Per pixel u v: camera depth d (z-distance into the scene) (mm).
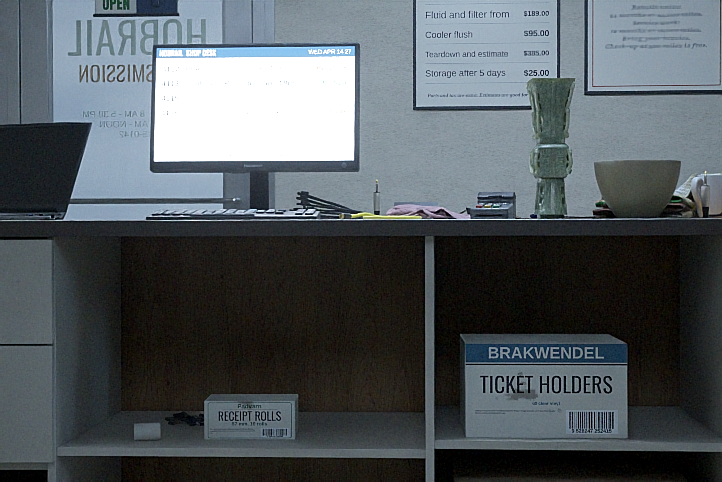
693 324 3179
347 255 3417
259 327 3433
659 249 3367
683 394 3316
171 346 3448
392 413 3390
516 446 2827
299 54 3238
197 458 3446
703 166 4867
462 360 2991
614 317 3376
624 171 2803
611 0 4876
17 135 3397
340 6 4945
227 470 3442
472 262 3397
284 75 3233
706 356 3022
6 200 3317
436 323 3404
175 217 2925
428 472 2829
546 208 2895
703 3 4856
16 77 5011
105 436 3034
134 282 3452
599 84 4882
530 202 4907
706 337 3021
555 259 3384
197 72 3248
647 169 2792
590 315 3380
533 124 2965
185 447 2878
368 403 3417
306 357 3426
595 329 3379
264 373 3433
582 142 4894
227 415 2981
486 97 4908
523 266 3389
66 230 2841
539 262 3386
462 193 4923
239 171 3226
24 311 2861
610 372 2857
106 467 3306
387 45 4935
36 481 3473
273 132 3217
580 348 2859
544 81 2873
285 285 3428
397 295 3410
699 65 4859
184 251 3444
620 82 4877
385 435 3034
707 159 4866
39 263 2858
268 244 3430
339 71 3226
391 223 2797
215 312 3440
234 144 3219
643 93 4870
